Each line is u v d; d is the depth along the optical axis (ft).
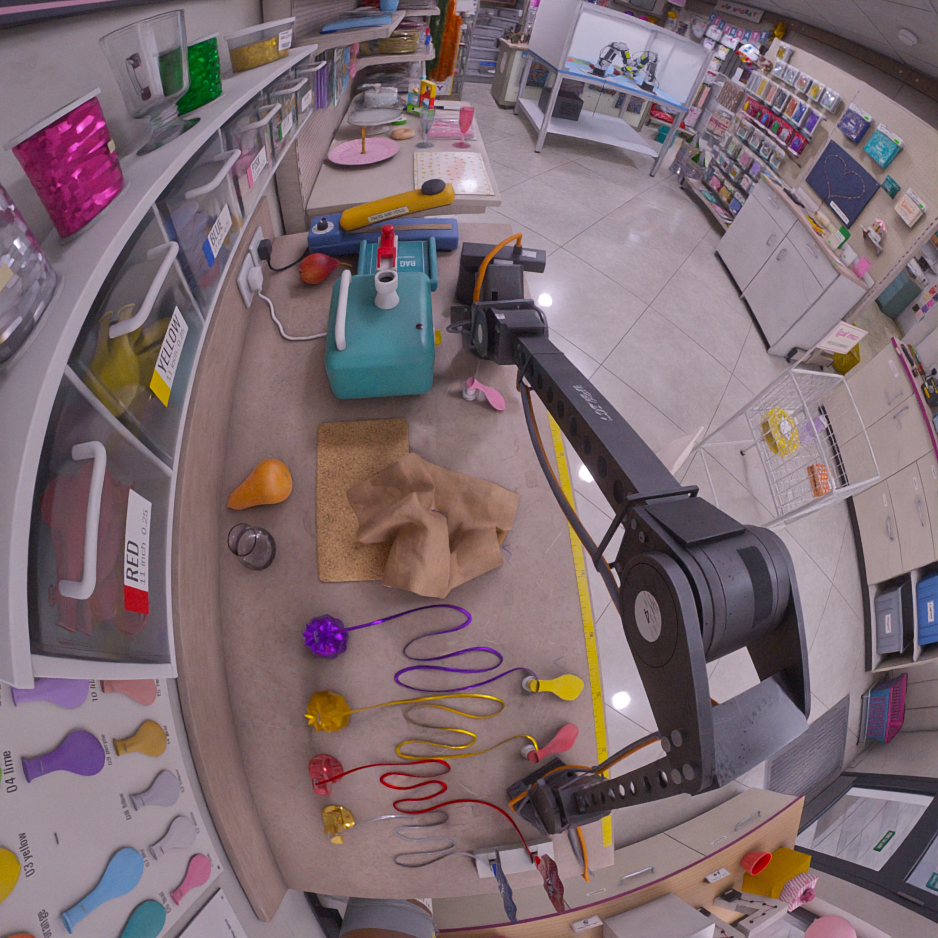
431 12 2.629
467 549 1.944
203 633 1.599
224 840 1.031
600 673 2.031
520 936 2.168
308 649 1.878
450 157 3.571
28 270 0.273
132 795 0.621
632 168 9.448
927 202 2.341
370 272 2.523
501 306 1.724
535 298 6.702
